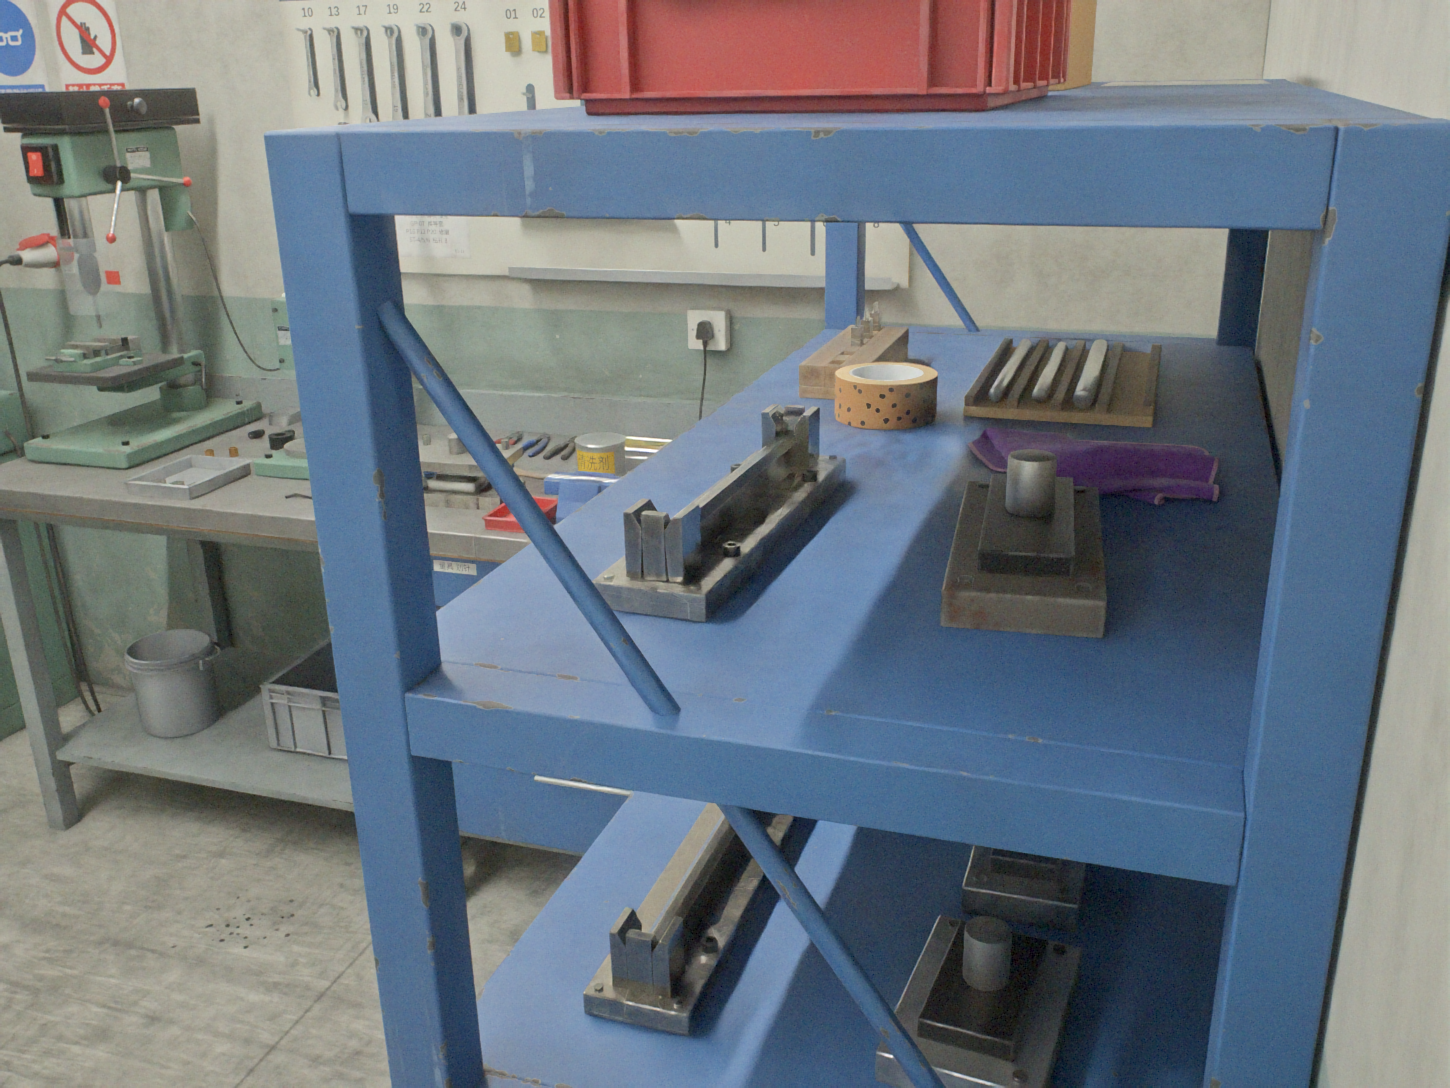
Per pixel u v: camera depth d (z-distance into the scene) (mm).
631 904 1187
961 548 979
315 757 2977
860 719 787
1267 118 624
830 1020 1038
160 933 2703
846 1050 1006
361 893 2821
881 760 740
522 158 687
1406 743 574
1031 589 901
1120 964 1095
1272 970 704
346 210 732
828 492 1191
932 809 738
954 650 876
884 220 638
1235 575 993
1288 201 579
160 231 3003
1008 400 1433
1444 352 574
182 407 3122
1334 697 645
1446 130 551
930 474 1253
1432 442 581
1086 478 1187
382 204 722
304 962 2605
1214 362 1687
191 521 2590
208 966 2600
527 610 956
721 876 1184
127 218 3249
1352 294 583
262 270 3174
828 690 824
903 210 634
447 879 910
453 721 827
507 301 2991
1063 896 1136
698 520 953
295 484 2707
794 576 1009
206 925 2726
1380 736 636
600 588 948
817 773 754
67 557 3696
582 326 2952
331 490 798
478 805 2649
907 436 1382
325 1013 2462
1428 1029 487
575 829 2589
